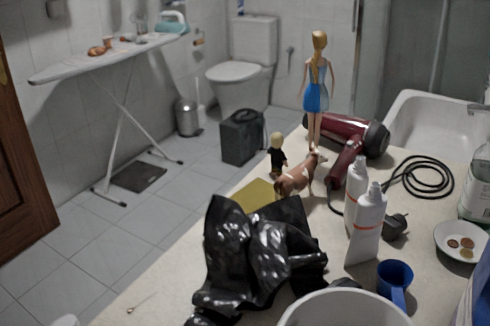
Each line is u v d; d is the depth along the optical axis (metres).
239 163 2.494
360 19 1.884
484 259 0.386
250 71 2.834
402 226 0.623
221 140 2.495
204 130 3.015
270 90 3.346
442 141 1.325
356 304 0.415
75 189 2.264
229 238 0.551
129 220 2.071
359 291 0.409
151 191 2.310
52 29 1.862
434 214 0.684
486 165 0.647
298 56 3.050
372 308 0.407
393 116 1.206
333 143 0.934
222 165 2.554
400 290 0.490
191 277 0.575
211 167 2.536
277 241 0.524
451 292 0.523
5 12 1.606
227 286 0.556
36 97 1.883
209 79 2.792
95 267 1.759
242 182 0.798
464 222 0.625
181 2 2.569
